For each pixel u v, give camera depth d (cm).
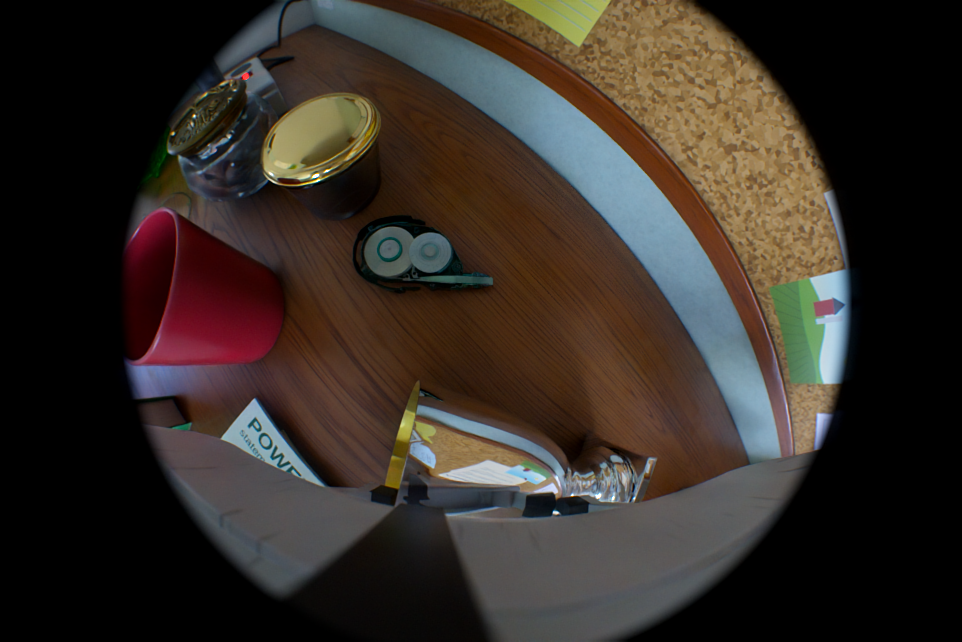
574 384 17.7
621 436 17.7
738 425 21.6
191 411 10.4
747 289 12.1
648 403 18.9
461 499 6.9
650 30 6.5
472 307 17.3
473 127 20.7
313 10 18.6
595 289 19.7
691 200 12.3
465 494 7.0
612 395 18.2
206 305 7.0
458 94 21.9
